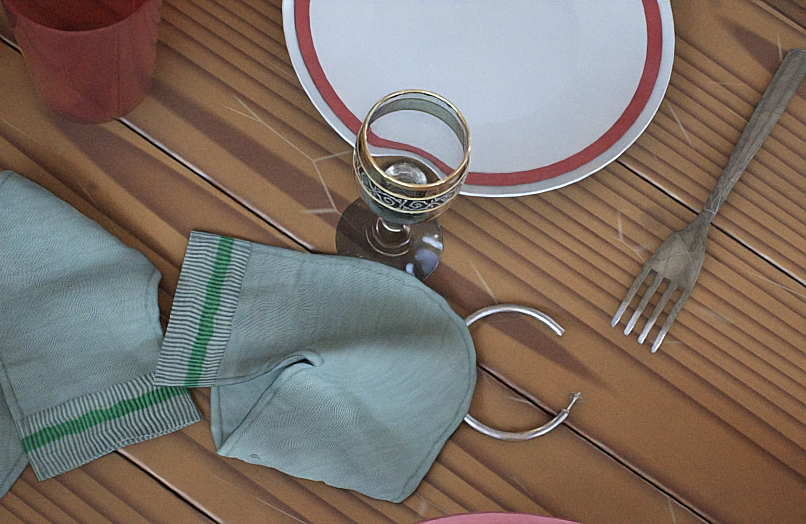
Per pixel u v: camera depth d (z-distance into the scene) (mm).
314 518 668
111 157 720
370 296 704
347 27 748
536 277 721
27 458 661
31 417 665
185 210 714
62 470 659
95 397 672
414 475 673
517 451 689
